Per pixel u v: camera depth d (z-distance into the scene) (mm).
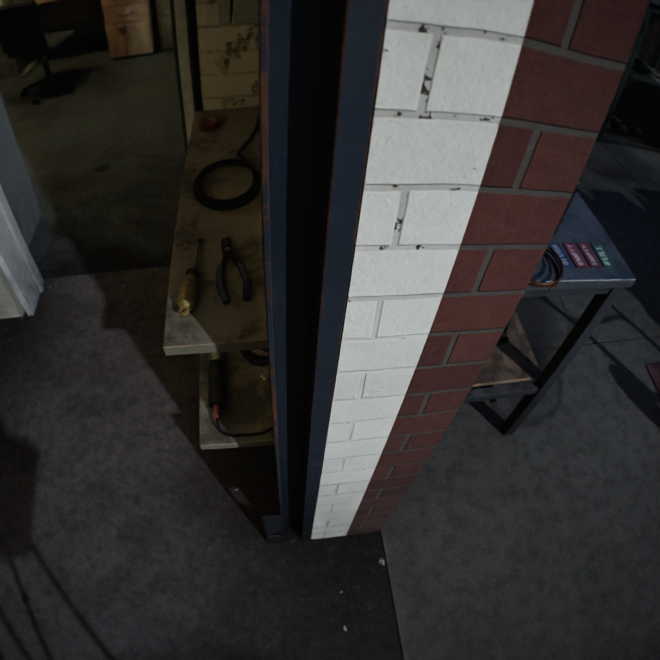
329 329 567
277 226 499
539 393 1437
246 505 1480
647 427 1720
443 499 1528
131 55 3618
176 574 1320
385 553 1411
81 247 2134
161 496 1470
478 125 367
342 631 1253
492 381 1410
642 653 1164
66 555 1304
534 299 2105
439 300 550
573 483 1569
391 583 1351
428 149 383
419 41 303
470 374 702
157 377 1740
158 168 2543
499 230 470
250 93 1280
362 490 1074
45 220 2250
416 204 432
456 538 1446
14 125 2922
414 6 280
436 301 551
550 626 1255
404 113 353
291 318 625
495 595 1327
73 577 1264
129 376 1733
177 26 1072
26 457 1489
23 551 1285
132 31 3432
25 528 1334
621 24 286
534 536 1449
